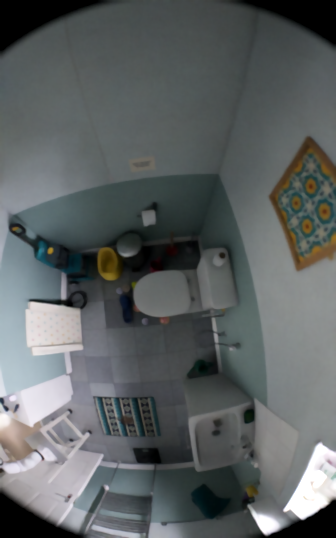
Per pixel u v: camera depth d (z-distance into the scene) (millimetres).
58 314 1408
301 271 460
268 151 481
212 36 172
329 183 268
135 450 1228
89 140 649
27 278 1149
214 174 1034
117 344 1642
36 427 1190
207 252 1097
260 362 753
